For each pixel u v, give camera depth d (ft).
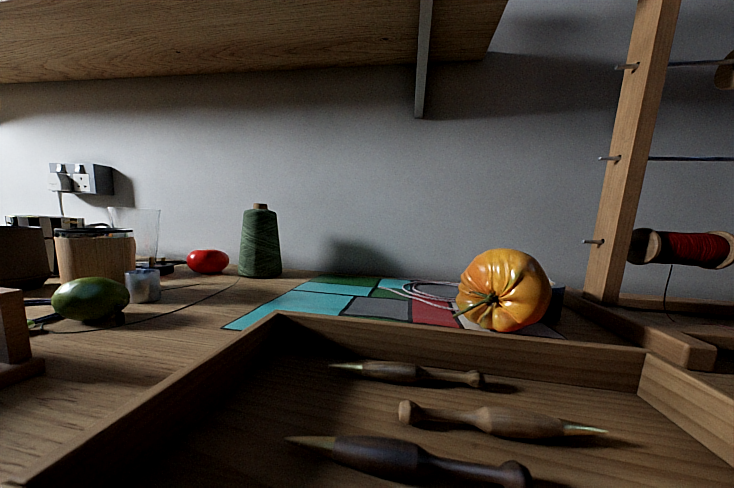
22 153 2.553
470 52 1.712
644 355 0.678
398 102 1.922
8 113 2.515
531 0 1.704
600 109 1.724
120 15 1.526
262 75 2.060
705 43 1.590
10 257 1.256
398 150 1.968
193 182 2.288
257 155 2.157
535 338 0.730
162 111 2.244
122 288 1.044
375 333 0.792
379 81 1.924
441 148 1.916
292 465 0.450
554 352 0.714
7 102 2.499
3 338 0.643
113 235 1.257
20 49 1.907
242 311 1.200
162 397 0.444
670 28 1.068
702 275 1.757
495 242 1.944
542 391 0.688
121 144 2.355
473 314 1.117
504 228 1.920
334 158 2.056
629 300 1.469
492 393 0.670
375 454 0.431
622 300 1.475
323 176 2.090
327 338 0.821
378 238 2.085
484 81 1.812
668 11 1.062
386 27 1.525
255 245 1.810
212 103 2.160
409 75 1.885
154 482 0.411
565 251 1.874
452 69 1.834
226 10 1.453
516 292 0.968
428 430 0.541
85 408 0.575
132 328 0.974
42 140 2.492
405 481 0.432
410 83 1.891
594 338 1.081
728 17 1.557
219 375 0.581
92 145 2.407
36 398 0.597
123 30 1.653
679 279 1.782
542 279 0.965
